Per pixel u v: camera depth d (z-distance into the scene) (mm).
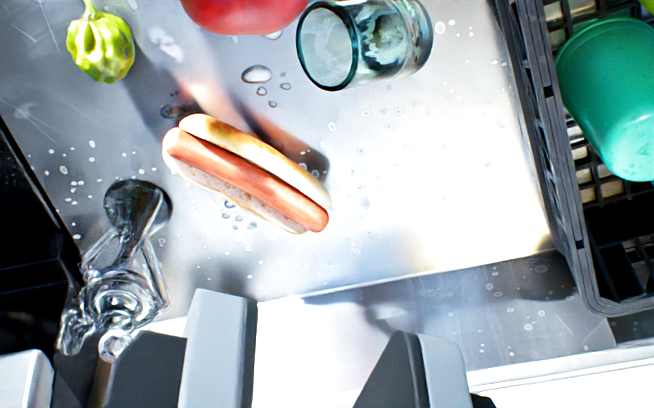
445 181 585
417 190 590
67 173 574
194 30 505
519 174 582
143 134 554
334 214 603
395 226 611
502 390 567
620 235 567
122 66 487
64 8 494
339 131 556
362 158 570
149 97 535
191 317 87
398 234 617
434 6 498
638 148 449
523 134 551
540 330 574
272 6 414
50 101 536
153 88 531
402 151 567
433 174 581
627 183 579
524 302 597
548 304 590
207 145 523
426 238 620
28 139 555
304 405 579
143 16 499
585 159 571
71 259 622
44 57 515
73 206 593
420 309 616
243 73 525
